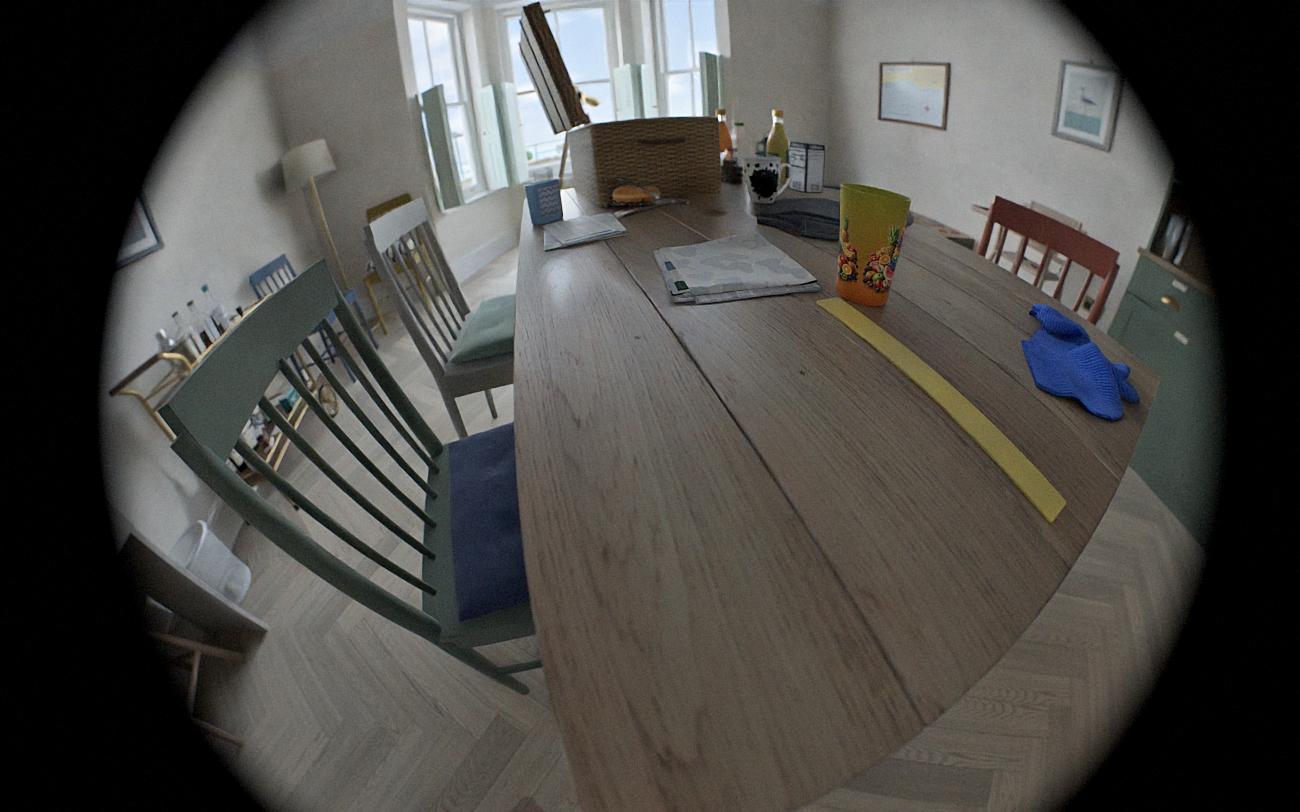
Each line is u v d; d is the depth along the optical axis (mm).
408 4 1315
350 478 1206
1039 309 356
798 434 242
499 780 508
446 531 528
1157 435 691
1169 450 630
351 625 753
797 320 354
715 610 161
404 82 1570
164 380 606
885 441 229
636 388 289
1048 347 298
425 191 2153
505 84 2234
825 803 443
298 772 371
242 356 221
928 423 237
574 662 144
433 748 539
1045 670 493
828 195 921
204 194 768
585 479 226
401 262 763
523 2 1955
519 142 2731
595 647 149
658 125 732
